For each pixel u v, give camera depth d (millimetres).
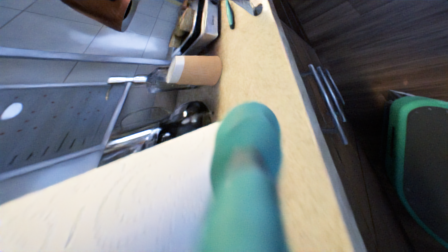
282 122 153
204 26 331
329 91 312
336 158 217
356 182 245
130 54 482
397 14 676
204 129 152
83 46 397
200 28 353
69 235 58
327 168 115
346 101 730
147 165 93
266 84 188
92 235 60
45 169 275
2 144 252
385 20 705
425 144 381
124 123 392
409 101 433
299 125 138
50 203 65
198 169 103
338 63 814
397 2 689
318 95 327
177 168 98
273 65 188
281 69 176
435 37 565
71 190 72
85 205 67
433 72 543
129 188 78
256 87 201
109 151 256
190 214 83
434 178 356
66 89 337
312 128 130
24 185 253
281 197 131
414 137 398
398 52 634
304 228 111
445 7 567
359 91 701
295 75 167
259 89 195
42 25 355
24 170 254
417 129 398
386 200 419
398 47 639
